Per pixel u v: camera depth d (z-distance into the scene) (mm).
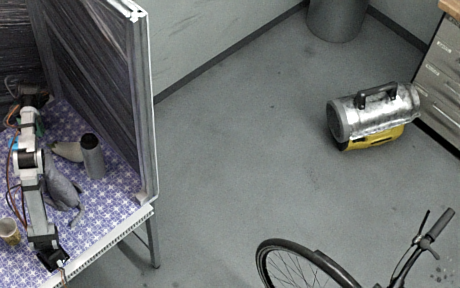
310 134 3083
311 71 3361
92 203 1951
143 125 1603
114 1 1297
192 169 2898
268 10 3370
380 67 3430
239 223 2736
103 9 1436
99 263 2556
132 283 2513
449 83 2752
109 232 1895
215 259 2615
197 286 2530
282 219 2765
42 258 1790
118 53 1528
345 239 2721
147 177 1843
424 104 2975
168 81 3067
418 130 3159
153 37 2693
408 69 3442
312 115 3163
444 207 2865
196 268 2582
